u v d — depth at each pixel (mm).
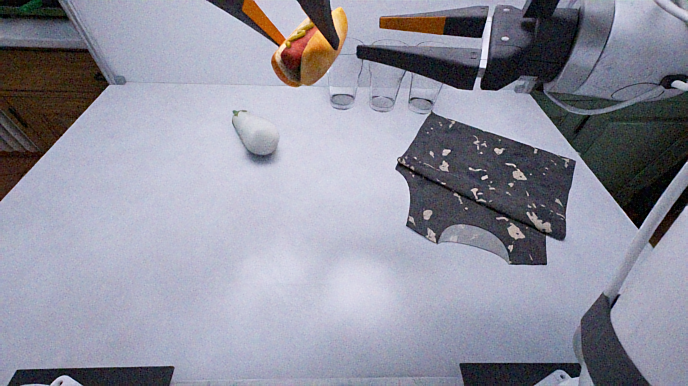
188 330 421
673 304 106
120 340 410
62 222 531
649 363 112
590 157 1242
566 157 681
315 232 533
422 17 341
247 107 776
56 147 655
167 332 418
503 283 481
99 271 474
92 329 419
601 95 276
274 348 409
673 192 124
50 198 565
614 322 133
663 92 253
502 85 265
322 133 716
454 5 704
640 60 239
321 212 562
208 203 568
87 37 729
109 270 475
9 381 378
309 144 688
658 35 231
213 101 789
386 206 576
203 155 653
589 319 153
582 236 545
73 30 884
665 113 1082
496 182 623
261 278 474
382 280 477
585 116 1081
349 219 553
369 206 575
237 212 556
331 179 618
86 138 678
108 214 545
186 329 422
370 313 443
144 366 360
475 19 325
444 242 527
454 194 598
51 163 624
